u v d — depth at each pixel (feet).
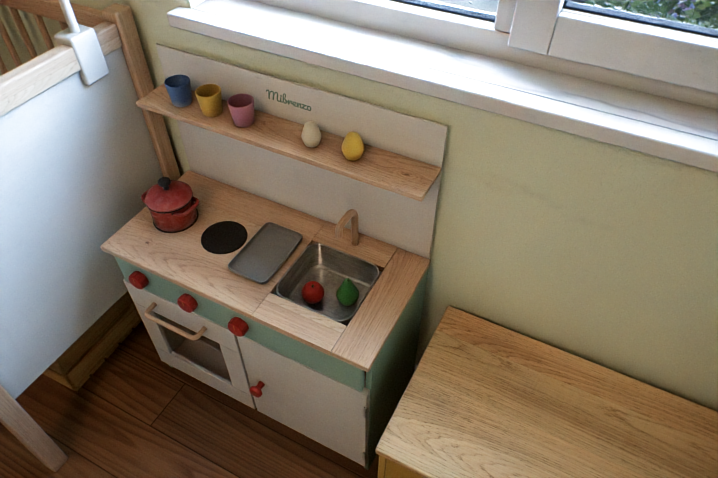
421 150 3.330
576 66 2.919
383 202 3.780
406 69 3.001
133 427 4.907
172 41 3.825
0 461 4.696
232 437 4.844
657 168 2.778
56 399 5.095
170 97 3.757
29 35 4.574
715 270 2.997
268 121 3.678
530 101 2.779
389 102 3.292
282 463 4.685
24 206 3.559
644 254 3.143
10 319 3.754
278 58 3.476
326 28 3.343
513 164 3.165
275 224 4.113
